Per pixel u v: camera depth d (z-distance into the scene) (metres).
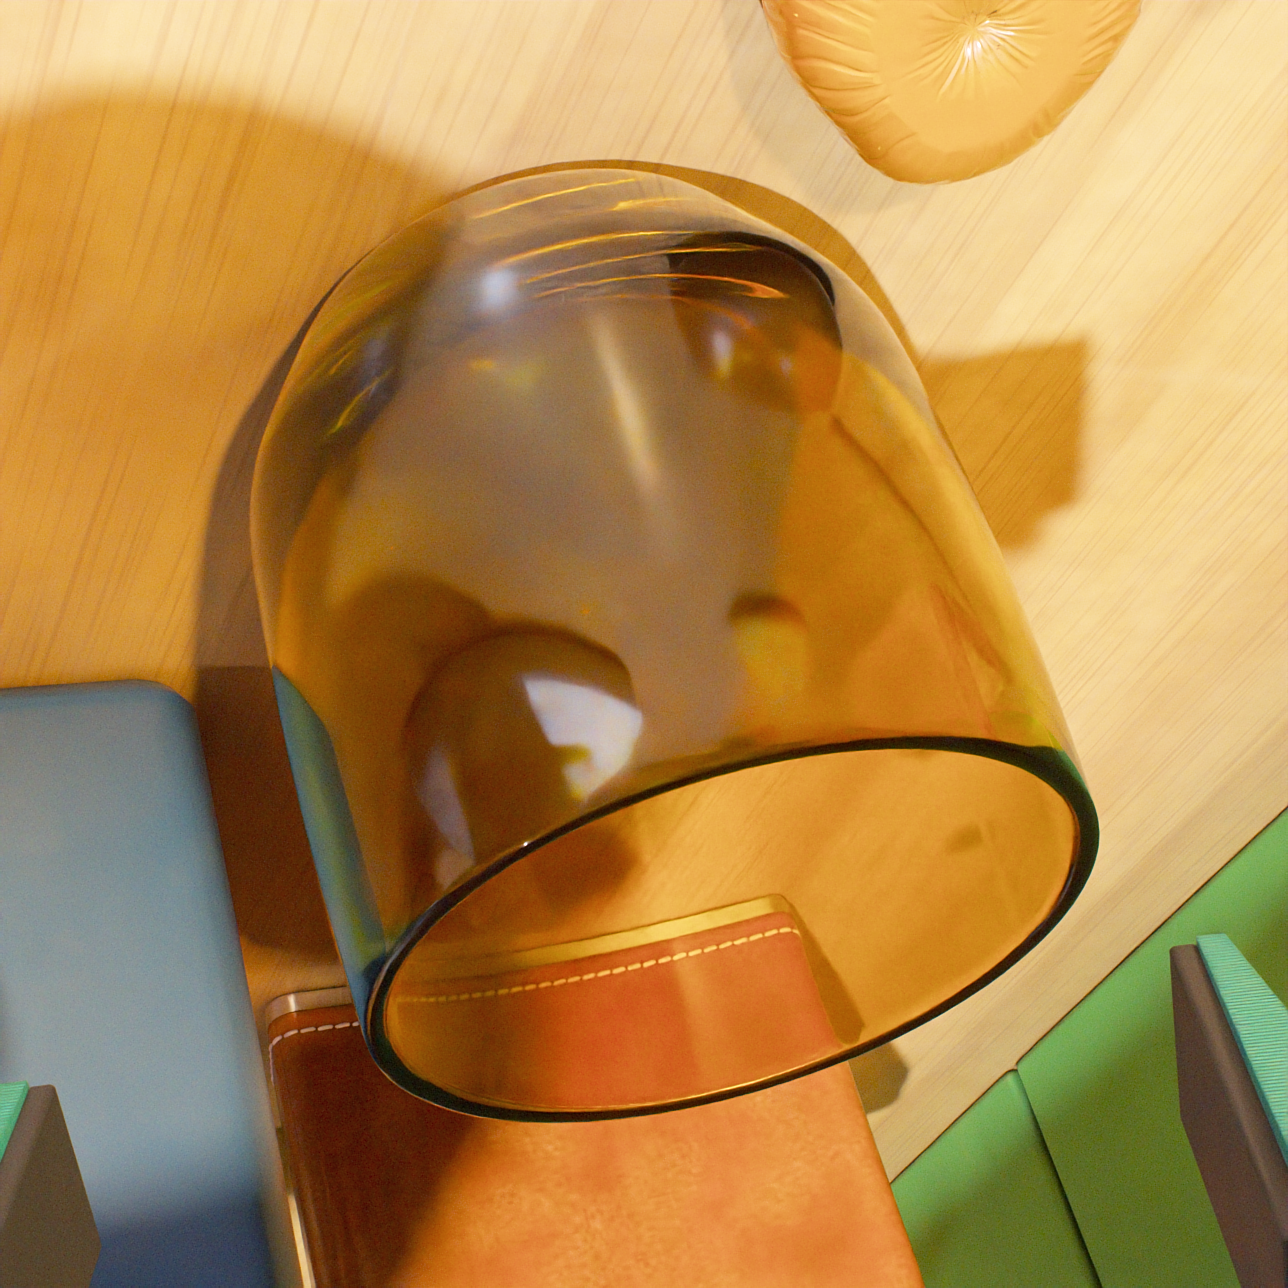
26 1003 0.286
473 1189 0.392
